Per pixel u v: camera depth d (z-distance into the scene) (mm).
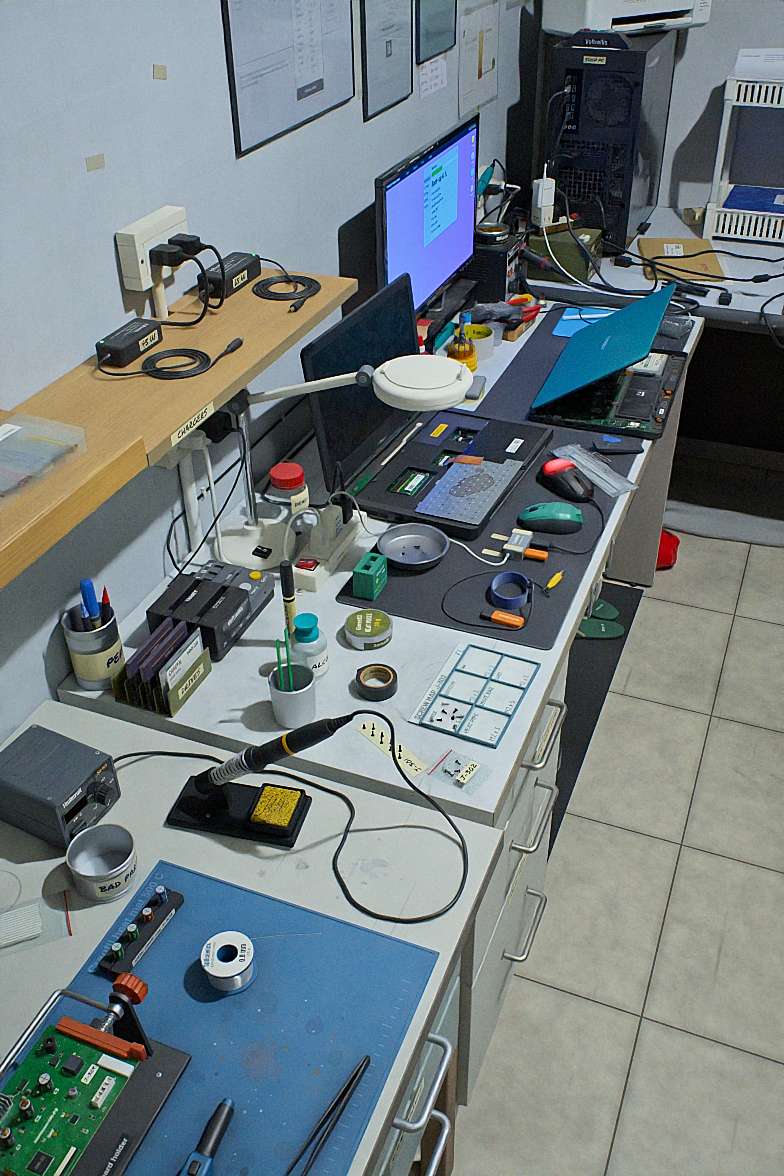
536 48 2796
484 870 1127
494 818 1198
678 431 3267
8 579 900
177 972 1029
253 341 1332
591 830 2122
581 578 1552
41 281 1195
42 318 1210
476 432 1904
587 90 2417
